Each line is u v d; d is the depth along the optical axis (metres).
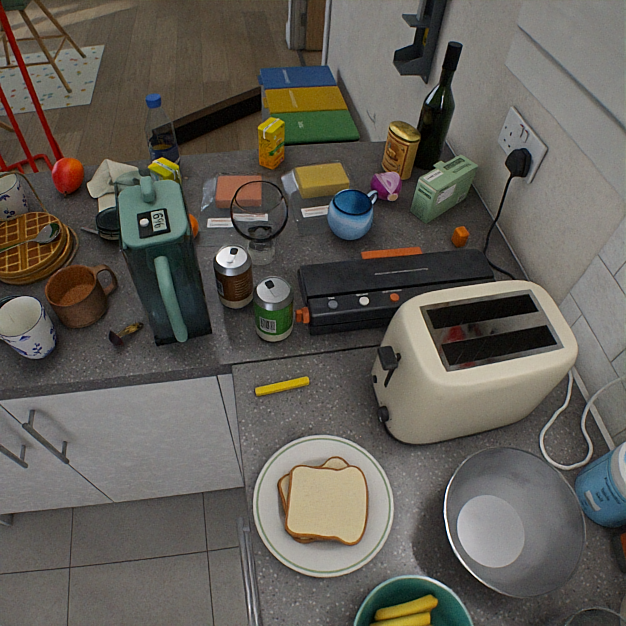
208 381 0.830
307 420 0.734
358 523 0.611
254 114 2.867
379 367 0.714
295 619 0.567
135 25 3.675
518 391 0.610
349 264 0.846
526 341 0.655
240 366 0.785
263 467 0.667
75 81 3.082
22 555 1.362
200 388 0.846
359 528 0.607
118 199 0.670
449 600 0.540
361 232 0.925
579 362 0.788
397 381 0.644
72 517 1.446
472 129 1.072
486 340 0.621
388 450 0.710
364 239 0.973
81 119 2.796
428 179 0.953
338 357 0.804
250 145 2.666
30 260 0.856
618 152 0.305
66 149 2.605
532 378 0.591
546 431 0.735
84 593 1.314
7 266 0.843
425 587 0.554
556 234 0.827
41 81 3.083
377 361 0.725
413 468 0.694
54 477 1.103
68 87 2.964
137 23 3.701
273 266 0.918
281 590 0.587
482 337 0.611
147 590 1.334
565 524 0.587
